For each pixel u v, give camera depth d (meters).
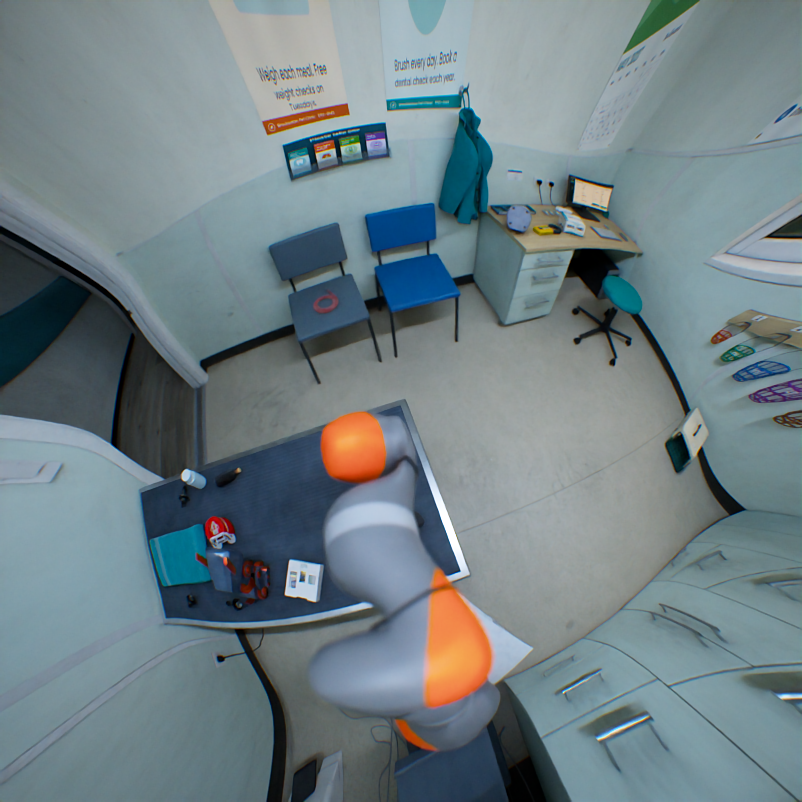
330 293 1.801
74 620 0.609
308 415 1.981
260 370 2.159
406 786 0.702
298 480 0.961
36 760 0.580
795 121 1.024
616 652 0.805
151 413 2.082
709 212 1.149
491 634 0.834
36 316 1.508
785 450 1.170
